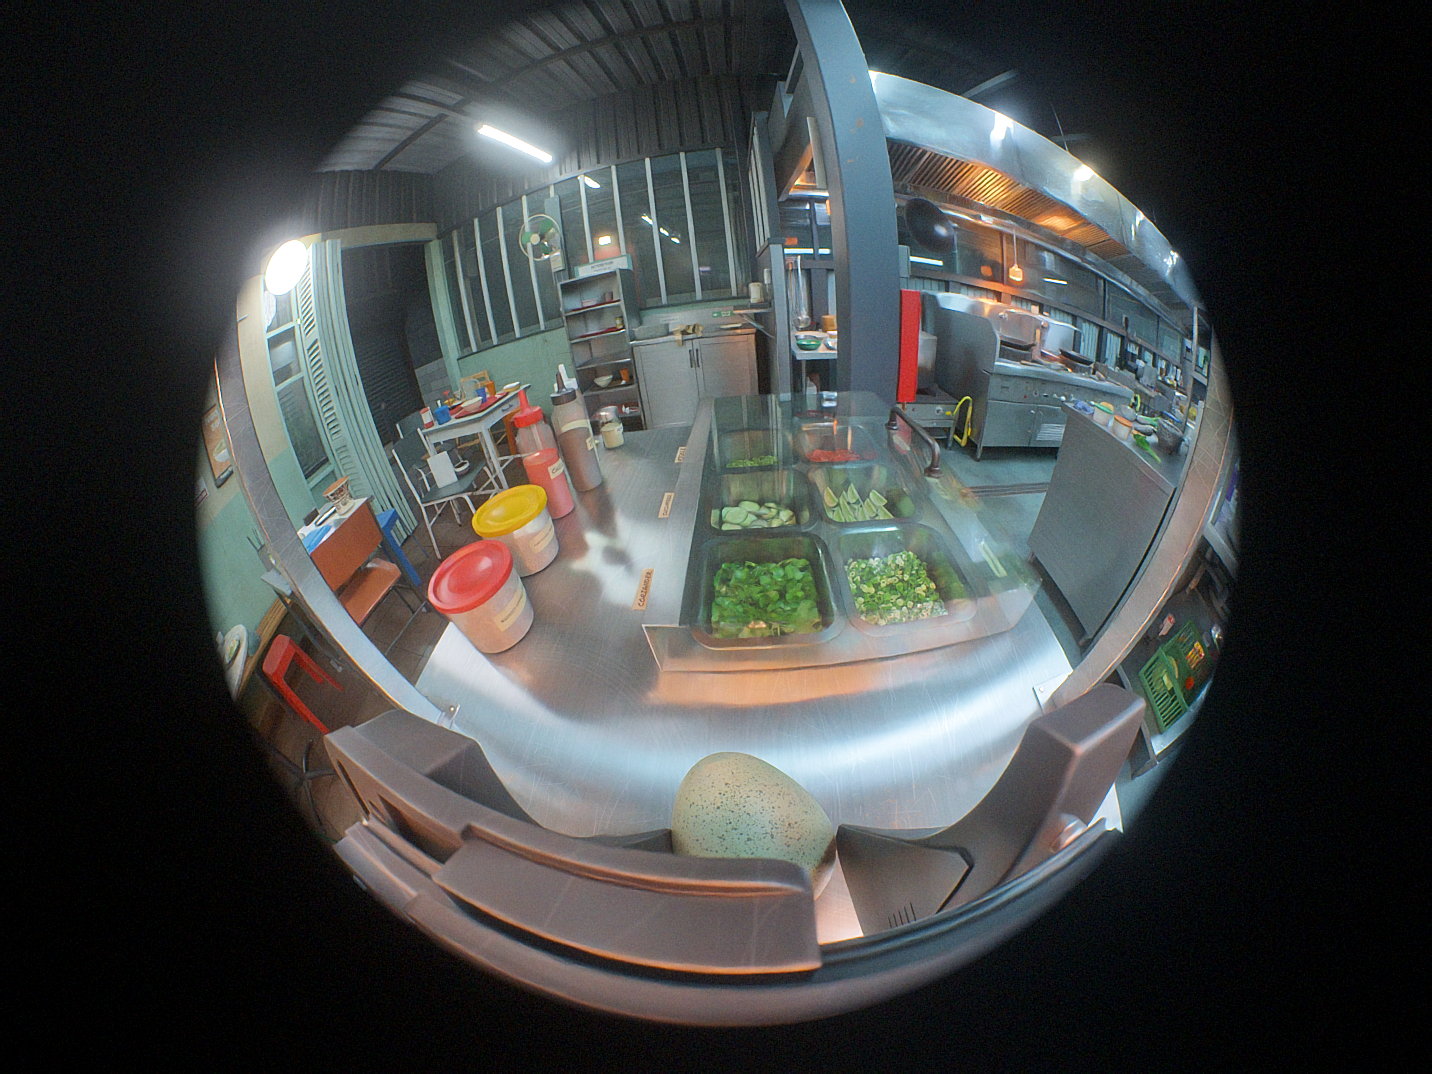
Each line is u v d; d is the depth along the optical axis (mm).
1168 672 386
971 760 197
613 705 295
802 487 567
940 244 2054
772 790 94
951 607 373
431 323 4943
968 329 2077
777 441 774
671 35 906
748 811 86
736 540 476
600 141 2006
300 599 136
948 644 301
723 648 340
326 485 1599
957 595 363
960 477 2182
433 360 5368
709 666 327
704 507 548
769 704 286
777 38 956
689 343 2618
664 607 297
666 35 887
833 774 222
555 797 213
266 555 707
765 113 1163
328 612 157
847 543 469
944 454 2473
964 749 208
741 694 298
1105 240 1277
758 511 616
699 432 605
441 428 2003
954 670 275
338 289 1180
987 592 343
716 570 487
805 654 326
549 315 5073
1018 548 1534
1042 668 241
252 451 85
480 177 2037
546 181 2173
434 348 5233
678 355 2679
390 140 804
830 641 334
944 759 207
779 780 100
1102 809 81
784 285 1778
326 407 1445
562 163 2106
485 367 3195
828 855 77
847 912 118
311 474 1431
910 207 1929
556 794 215
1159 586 102
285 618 1006
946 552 405
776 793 93
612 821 199
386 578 1146
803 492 555
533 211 4650
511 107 1252
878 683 285
